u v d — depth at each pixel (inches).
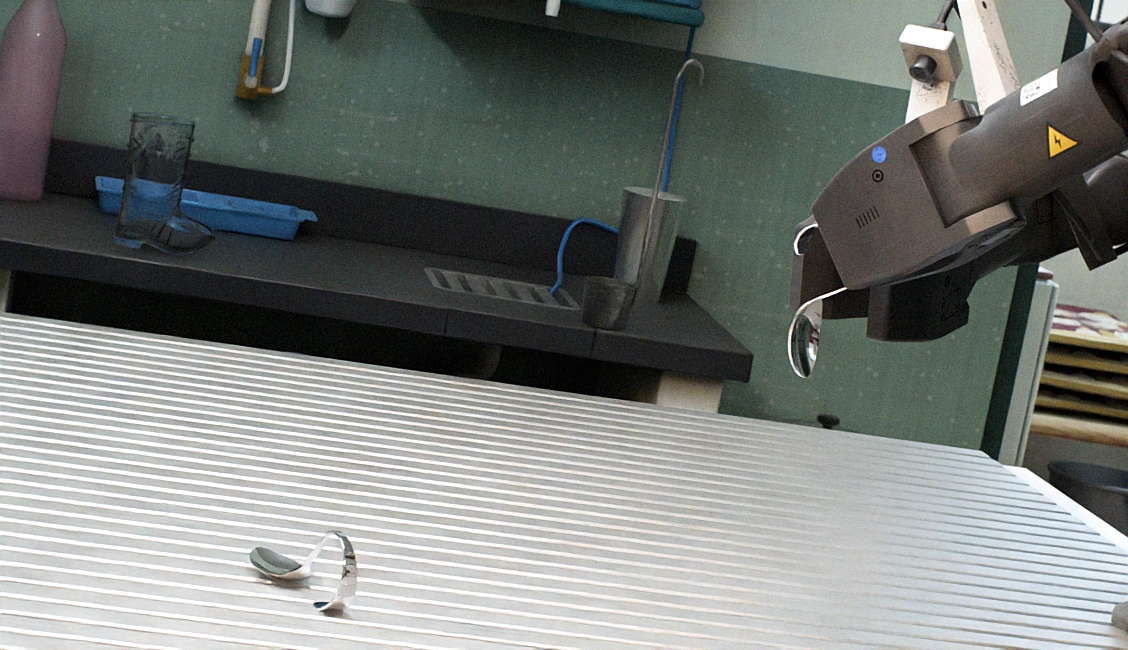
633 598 81.78
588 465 99.15
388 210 147.17
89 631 69.12
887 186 70.95
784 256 151.18
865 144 150.59
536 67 147.68
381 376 108.27
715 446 106.37
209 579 75.72
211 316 148.02
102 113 145.37
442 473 93.73
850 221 71.74
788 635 81.13
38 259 128.65
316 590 76.94
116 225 137.92
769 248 151.00
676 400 135.18
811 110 149.89
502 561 83.34
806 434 112.10
